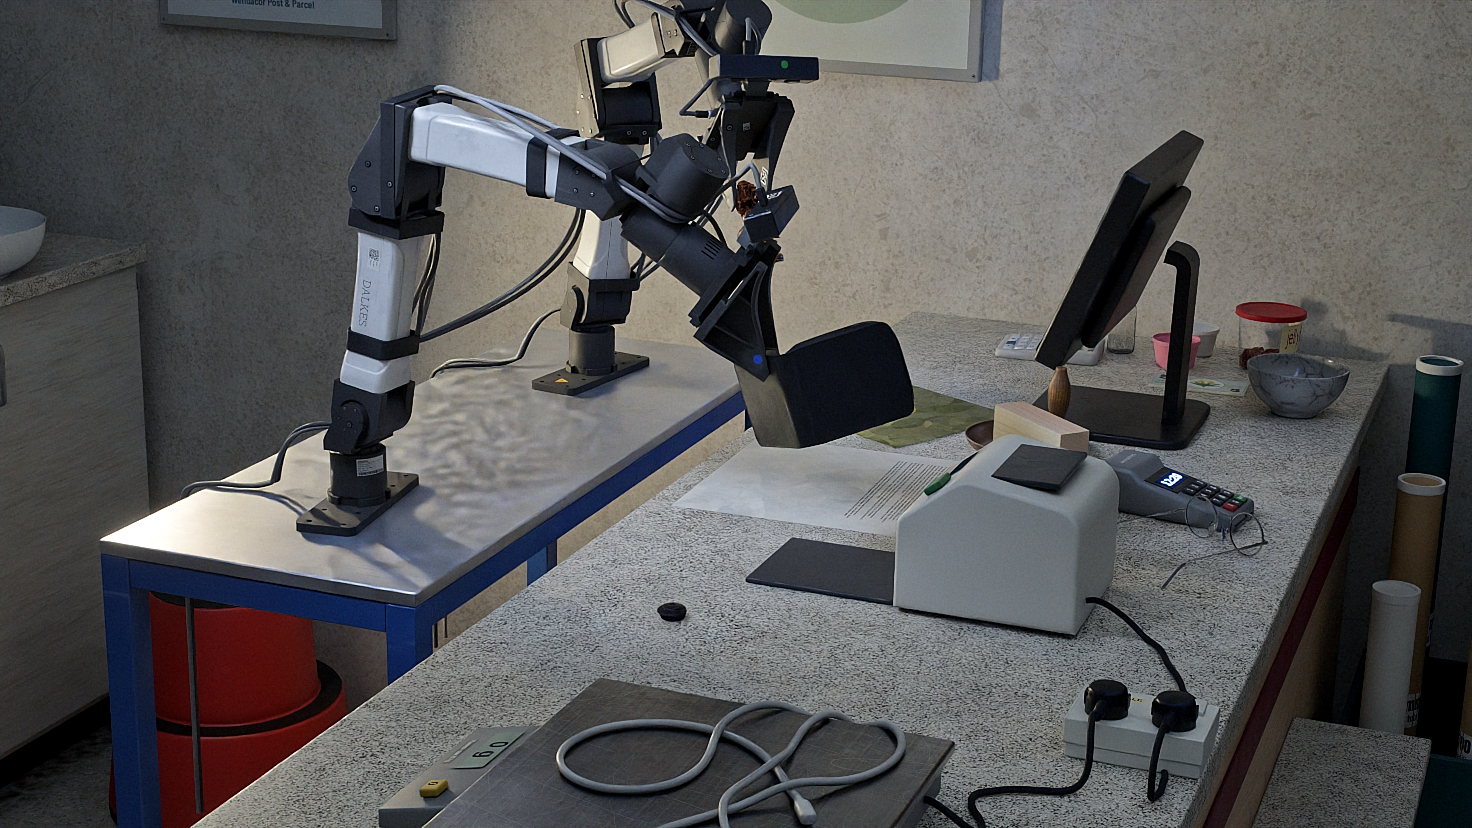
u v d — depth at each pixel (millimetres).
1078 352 3157
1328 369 2967
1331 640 3212
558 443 2734
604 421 2829
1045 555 2140
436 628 3175
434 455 2676
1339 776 2654
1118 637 2168
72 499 3844
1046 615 2155
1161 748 1866
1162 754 1867
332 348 3890
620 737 1791
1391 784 2636
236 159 3865
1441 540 3122
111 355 3897
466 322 2447
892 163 3424
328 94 3763
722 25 2556
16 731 3778
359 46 3718
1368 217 3181
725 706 1854
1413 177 3144
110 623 2389
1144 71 3246
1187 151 2839
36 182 4036
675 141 2185
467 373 3037
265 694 3659
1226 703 2019
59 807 3789
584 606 2218
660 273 3618
